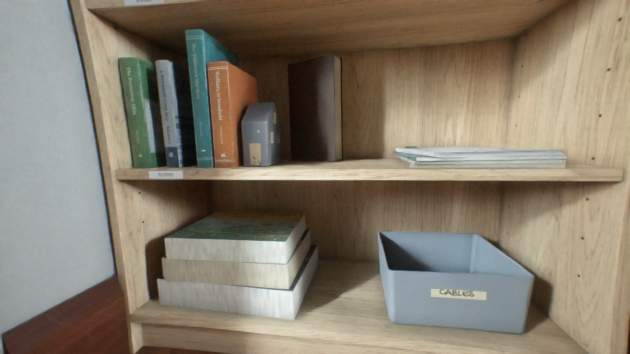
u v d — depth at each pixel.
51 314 0.402
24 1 0.385
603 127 0.373
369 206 0.684
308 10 0.431
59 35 0.419
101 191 0.473
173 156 0.485
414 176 0.387
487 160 0.377
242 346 0.498
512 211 0.579
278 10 0.429
